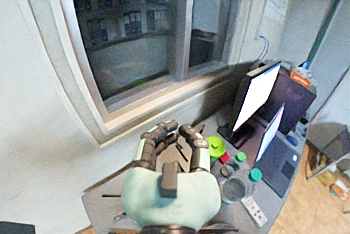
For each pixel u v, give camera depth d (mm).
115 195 482
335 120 1019
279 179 514
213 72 692
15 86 158
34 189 297
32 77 182
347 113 851
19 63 146
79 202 535
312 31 882
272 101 716
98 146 411
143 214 97
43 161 293
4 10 80
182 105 608
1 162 178
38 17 125
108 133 416
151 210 96
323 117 1170
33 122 226
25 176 254
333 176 877
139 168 135
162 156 644
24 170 246
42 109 233
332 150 1130
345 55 693
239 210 449
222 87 832
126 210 107
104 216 417
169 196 102
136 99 480
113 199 476
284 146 654
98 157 468
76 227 668
